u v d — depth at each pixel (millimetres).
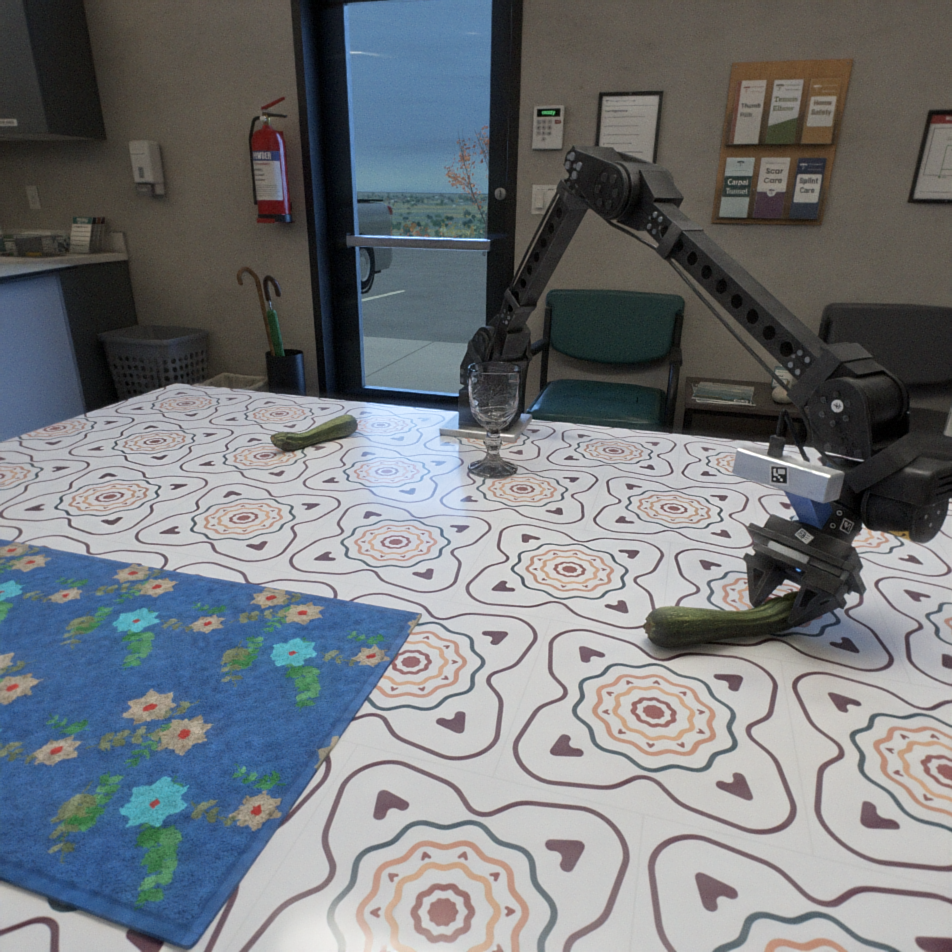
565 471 1089
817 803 489
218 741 531
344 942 393
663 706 582
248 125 3129
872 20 2384
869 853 452
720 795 495
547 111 2746
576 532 888
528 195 2902
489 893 422
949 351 2561
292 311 3402
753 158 2610
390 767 514
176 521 899
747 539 876
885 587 770
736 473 636
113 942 391
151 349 3259
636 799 490
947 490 631
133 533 865
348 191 3264
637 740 544
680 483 1050
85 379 3395
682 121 2650
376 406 1417
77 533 863
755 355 729
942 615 719
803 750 537
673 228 798
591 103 2714
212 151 3221
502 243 3107
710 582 775
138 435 1221
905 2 2343
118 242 3515
